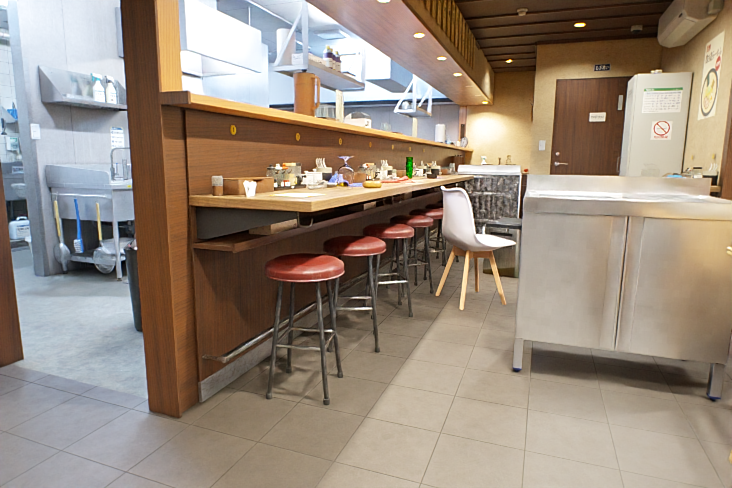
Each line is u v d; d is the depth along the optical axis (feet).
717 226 6.081
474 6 14.302
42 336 8.627
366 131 10.340
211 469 4.967
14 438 5.454
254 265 7.332
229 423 5.848
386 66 18.450
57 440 5.433
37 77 12.459
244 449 5.322
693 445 5.458
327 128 9.173
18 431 5.597
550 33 17.002
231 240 6.241
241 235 6.667
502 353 8.098
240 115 6.691
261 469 4.979
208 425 5.797
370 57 18.623
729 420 5.998
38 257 12.989
